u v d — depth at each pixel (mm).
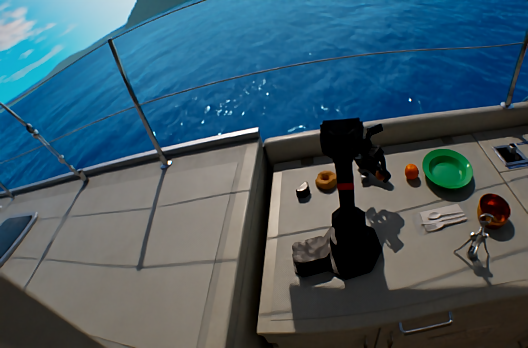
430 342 832
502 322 720
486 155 982
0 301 178
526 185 799
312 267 854
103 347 277
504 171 883
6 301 182
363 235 813
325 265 856
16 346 183
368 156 873
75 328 245
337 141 592
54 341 216
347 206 728
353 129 583
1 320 176
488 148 997
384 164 895
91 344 261
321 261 840
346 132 590
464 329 758
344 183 657
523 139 963
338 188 672
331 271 840
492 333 791
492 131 1061
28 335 193
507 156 929
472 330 768
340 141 590
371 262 815
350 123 602
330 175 1130
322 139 593
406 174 1010
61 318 230
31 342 195
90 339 261
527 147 924
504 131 1035
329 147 578
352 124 599
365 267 810
